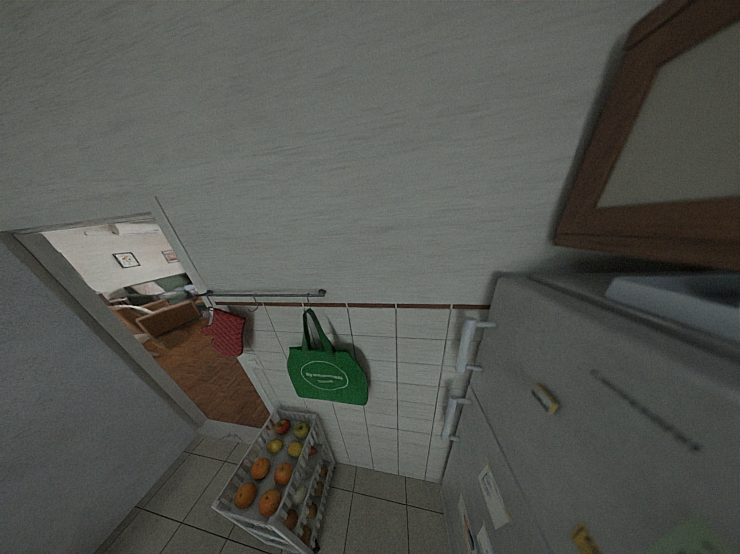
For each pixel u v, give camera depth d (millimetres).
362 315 606
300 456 777
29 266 847
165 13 347
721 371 148
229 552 932
